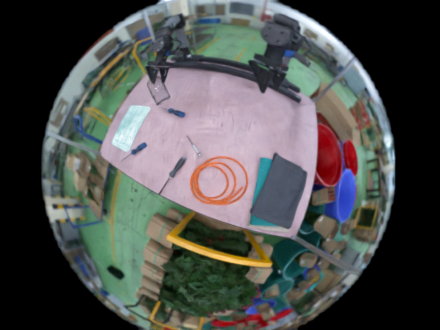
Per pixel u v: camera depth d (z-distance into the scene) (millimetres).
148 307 552
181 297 450
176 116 551
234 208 494
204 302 335
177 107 559
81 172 1139
